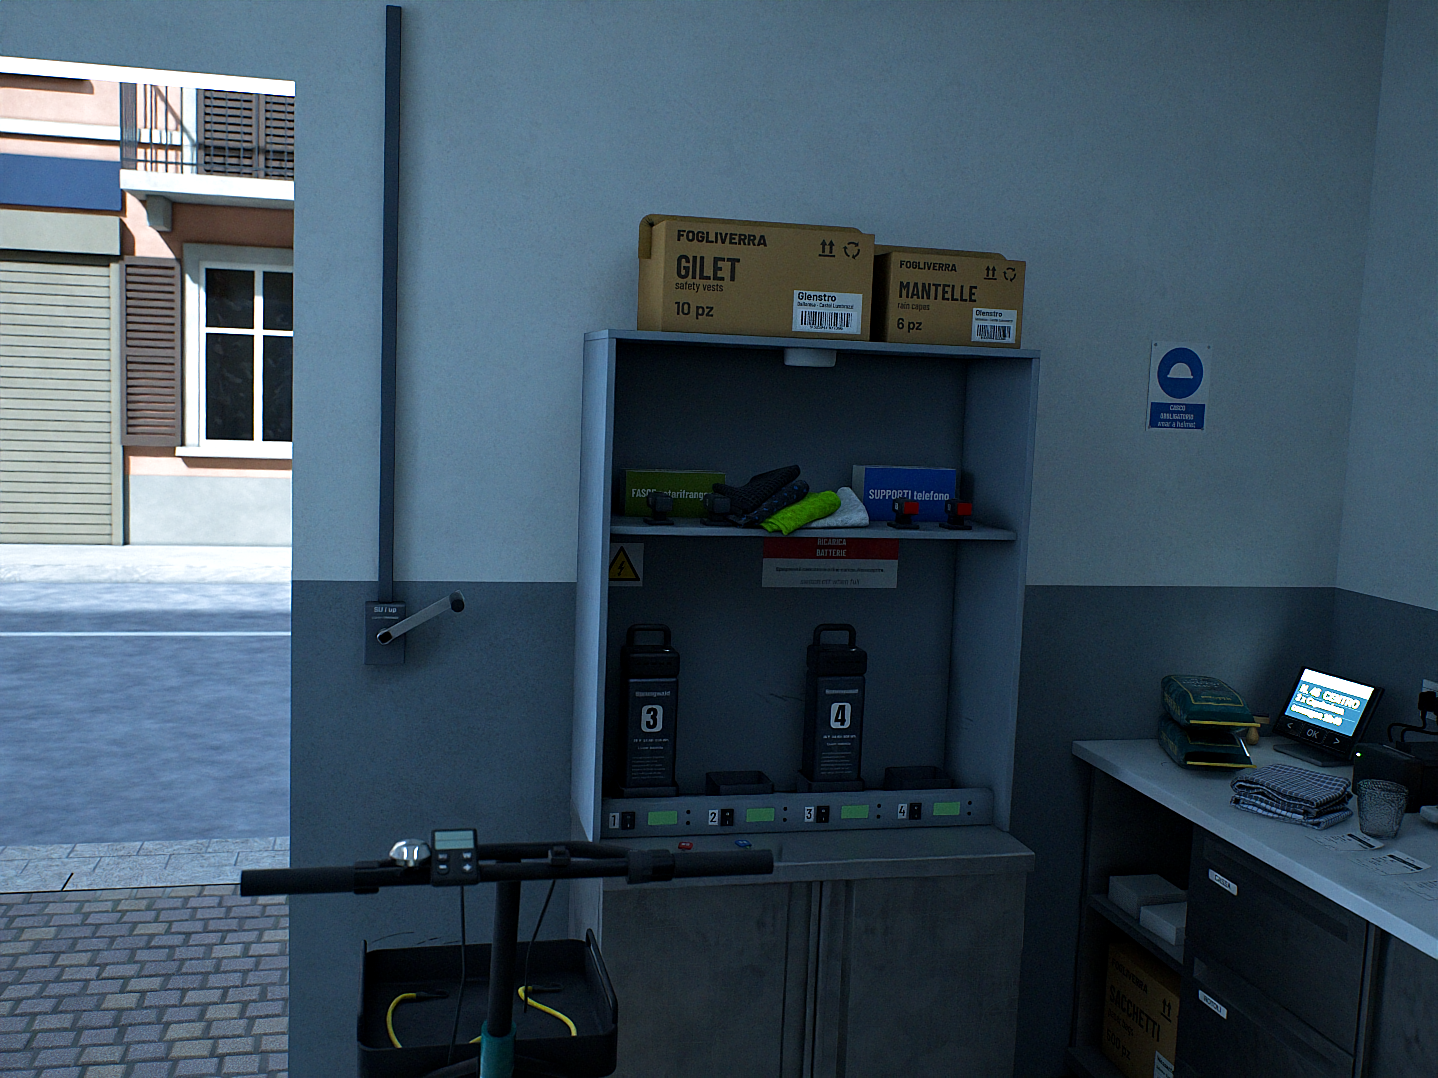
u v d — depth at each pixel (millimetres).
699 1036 2575
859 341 2593
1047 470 3068
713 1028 2579
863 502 2841
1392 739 2929
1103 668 3157
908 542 2992
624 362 2809
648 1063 2559
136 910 4253
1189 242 3081
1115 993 3120
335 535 2740
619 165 2781
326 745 2784
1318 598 3263
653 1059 2560
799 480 2669
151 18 2558
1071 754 3164
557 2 2717
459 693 2832
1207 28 3031
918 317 2641
